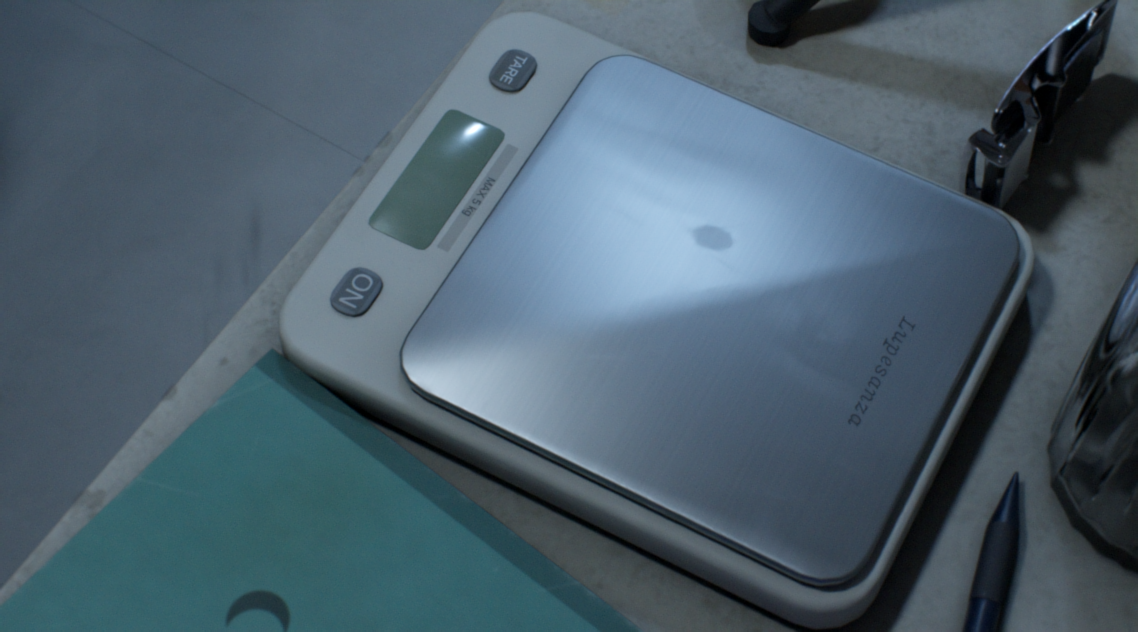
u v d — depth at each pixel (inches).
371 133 66.66
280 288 29.12
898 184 29.07
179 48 68.34
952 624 26.62
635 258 28.28
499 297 27.88
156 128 66.55
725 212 28.73
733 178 29.05
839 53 31.68
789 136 29.47
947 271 28.29
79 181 65.35
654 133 29.44
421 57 68.40
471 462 27.39
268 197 65.20
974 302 28.03
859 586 25.98
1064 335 29.03
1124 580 27.01
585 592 26.22
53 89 67.29
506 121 29.78
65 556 26.31
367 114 67.07
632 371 27.31
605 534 27.18
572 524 27.25
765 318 27.81
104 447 60.26
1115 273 29.62
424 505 26.82
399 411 27.29
